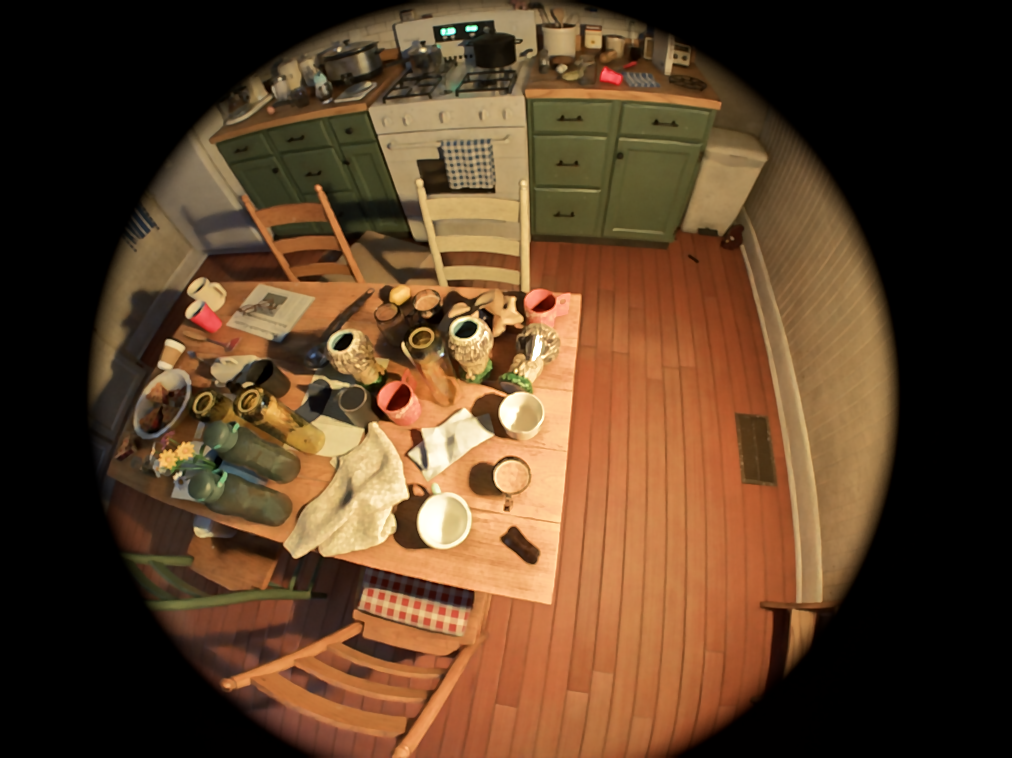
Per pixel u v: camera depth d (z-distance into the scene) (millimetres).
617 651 1201
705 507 1399
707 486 1434
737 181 1742
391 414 809
